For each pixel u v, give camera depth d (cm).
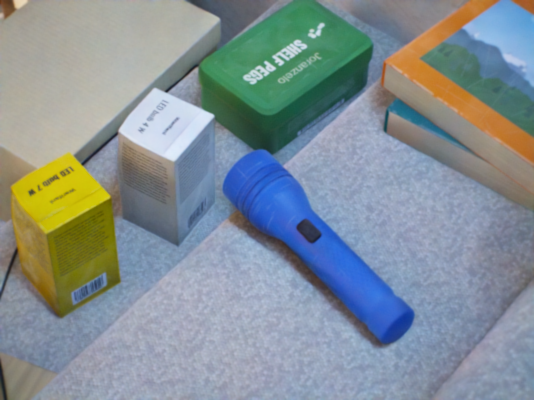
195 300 87.8
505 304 88.0
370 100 100.5
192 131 107.8
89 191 103.4
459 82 94.6
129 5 141.8
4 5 152.6
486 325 86.9
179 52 137.2
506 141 90.9
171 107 109.5
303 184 94.7
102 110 131.6
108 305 110.3
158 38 138.5
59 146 128.3
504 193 94.0
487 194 94.3
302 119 121.3
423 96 94.6
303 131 122.8
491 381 62.2
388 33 132.7
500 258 90.6
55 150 128.0
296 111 119.2
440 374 84.4
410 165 96.0
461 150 94.0
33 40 138.0
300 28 124.0
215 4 149.4
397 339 85.5
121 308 110.1
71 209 102.2
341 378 84.1
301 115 120.7
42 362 106.6
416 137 96.1
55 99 132.5
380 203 93.6
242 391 83.3
